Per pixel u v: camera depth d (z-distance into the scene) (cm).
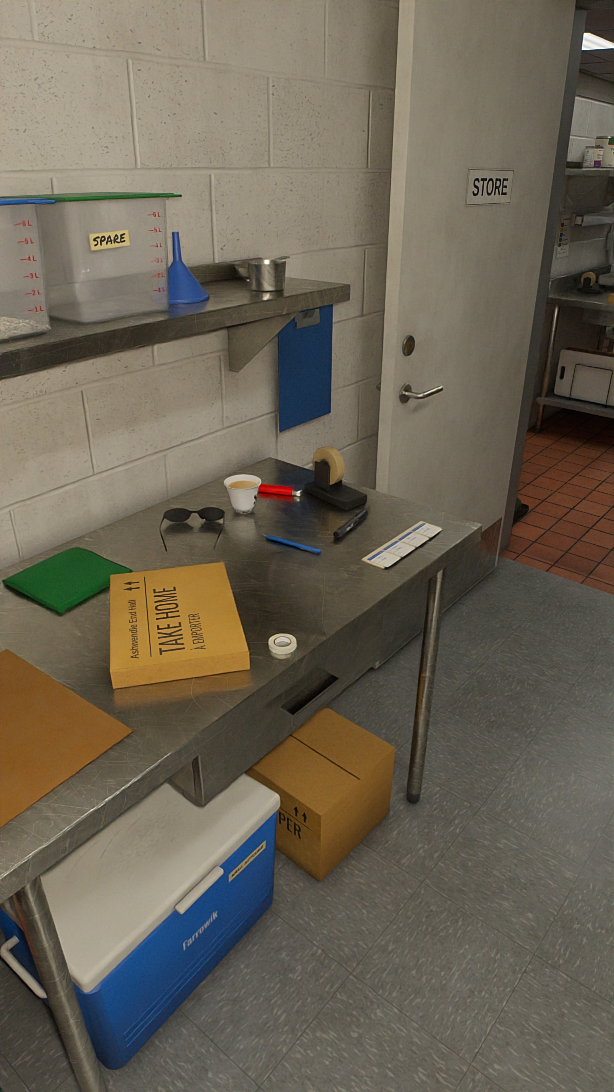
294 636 120.6
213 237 158.2
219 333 168.9
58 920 127.4
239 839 145.2
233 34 144.7
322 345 196.3
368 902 171.5
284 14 153.1
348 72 174.2
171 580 129.8
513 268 236.9
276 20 152.0
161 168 142.1
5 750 96.1
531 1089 134.5
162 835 144.5
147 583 128.9
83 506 154.0
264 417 191.1
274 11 150.8
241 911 157.4
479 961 158.0
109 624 123.6
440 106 177.0
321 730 189.6
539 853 183.7
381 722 228.2
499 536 305.5
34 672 111.2
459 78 179.5
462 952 160.0
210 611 120.8
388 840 187.7
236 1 142.6
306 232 181.0
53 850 84.6
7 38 111.7
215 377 172.5
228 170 155.4
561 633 271.5
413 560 143.8
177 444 169.7
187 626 116.9
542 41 206.0
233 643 112.8
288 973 155.8
